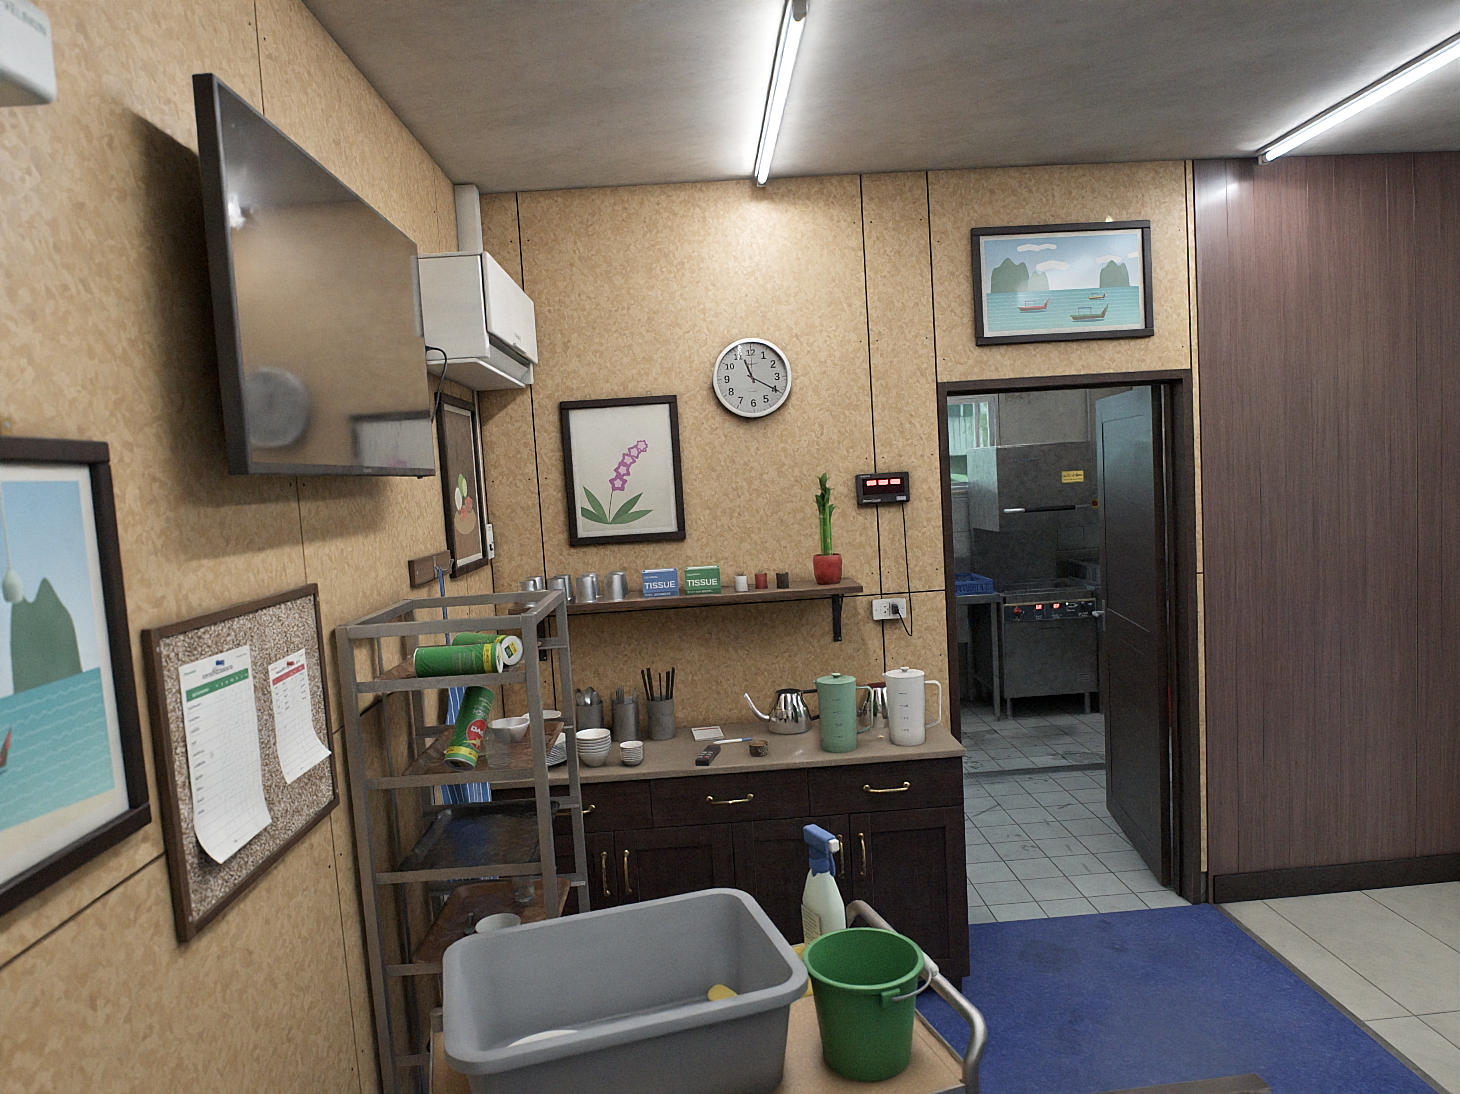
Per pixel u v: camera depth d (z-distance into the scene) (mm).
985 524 6462
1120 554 4138
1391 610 3516
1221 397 3428
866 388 3378
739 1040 1353
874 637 3451
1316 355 3428
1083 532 6923
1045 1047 2766
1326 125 2937
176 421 1364
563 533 3380
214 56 1536
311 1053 1662
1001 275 3354
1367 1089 2473
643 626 3417
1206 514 3456
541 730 1909
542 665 3415
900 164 3237
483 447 3345
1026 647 6244
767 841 2983
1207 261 3387
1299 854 3581
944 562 3446
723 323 3341
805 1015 1590
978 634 6789
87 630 1119
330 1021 1753
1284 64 2542
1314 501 3472
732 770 2940
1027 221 3352
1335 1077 2532
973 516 6734
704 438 3371
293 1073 1588
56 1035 1028
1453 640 3535
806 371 3366
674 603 3153
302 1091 1616
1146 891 3720
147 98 1331
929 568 3438
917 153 3131
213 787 1374
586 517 3368
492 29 2102
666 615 3417
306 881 1696
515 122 2653
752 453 3382
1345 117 2857
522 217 3287
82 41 1185
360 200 1852
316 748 1720
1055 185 3345
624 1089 1311
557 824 2946
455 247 3132
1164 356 3408
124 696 1167
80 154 1171
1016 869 4005
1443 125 3102
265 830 1528
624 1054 1301
